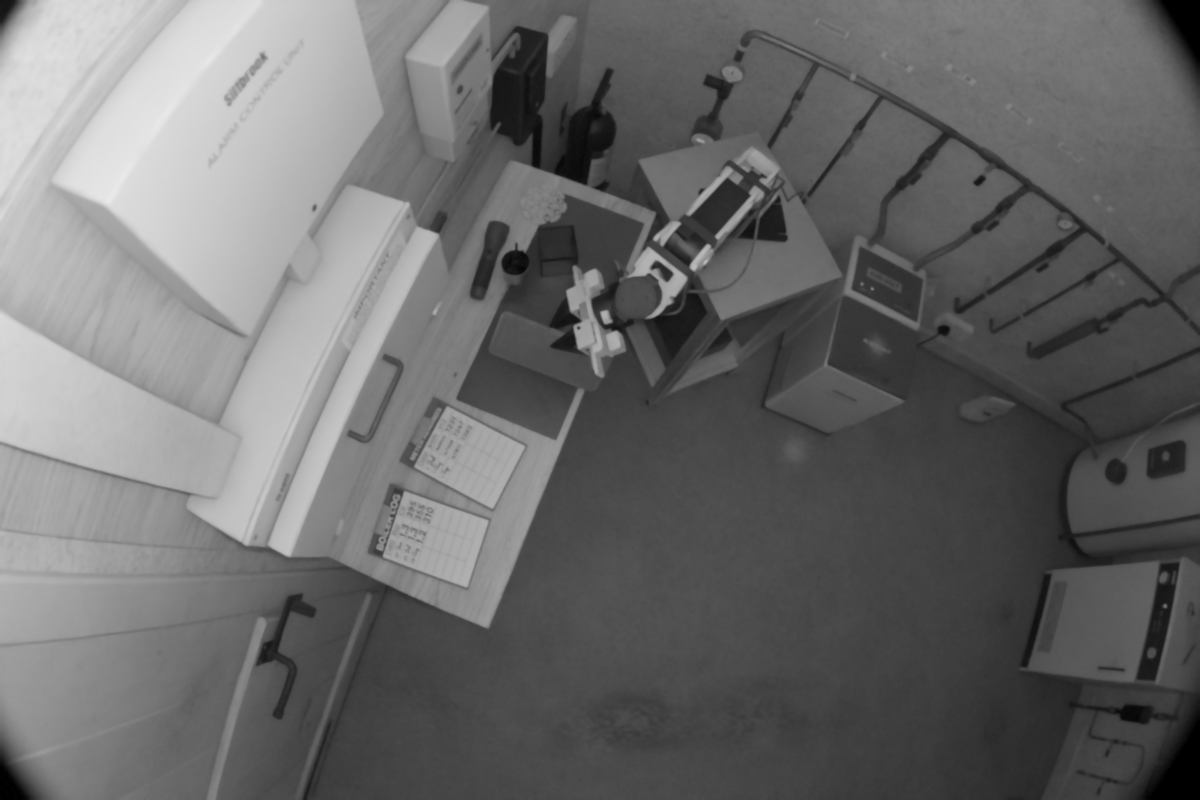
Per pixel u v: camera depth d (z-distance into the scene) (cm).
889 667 200.8
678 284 90.2
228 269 41.6
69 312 32.6
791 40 130.2
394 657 187.6
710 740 189.7
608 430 213.9
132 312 40.3
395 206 68.5
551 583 199.3
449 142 83.4
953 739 194.3
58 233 28.8
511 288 132.3
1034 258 156.7
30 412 27.5
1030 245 152.9
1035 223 143.8
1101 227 127.4
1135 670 135.3
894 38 114.9
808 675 198.1
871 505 216.0
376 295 70.4
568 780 182.1
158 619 56.0
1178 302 129.4
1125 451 189.7
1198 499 139.6
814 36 125.9
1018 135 120.2
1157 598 139.7
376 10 55.4
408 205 68.7
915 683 199.7
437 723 183.2
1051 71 97.1
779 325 172.2
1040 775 190.4
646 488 210.1
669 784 184.3
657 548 205.4
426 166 91.5
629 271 136.0
